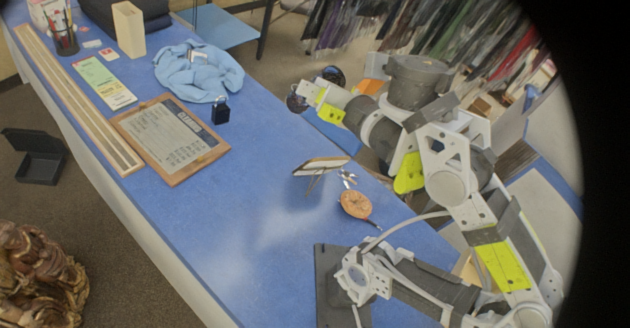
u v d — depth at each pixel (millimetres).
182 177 678
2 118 1720
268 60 2660
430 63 290
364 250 471
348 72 2850
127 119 737
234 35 2359
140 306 1336
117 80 821
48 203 1498
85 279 1221
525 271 259
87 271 1302
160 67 888
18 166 1569
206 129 776
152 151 699
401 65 286
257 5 3195
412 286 398
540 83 2836
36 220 1433
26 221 1416
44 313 880
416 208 2047
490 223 275
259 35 2440
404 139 316
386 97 333
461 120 293
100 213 1538
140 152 692
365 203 733
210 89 869
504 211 280
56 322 979
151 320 1314
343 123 427
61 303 1092
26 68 1536
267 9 2222
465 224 300
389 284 439
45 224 1434
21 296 875
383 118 358
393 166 343
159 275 1434
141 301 1349
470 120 297
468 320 344
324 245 667
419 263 446
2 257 761
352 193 745
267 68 2585
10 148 1619
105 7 887
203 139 754
